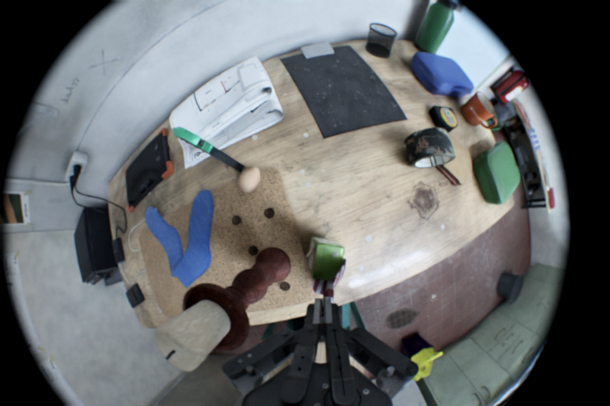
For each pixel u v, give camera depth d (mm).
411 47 252
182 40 188
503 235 717
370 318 1031
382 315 1013
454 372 531
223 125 357
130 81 210
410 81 276
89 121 209
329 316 125
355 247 330
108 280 697
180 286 412
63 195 319
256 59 279
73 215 475
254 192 360
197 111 335
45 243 304
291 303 352
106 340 547
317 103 330
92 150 306
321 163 338
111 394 304
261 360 90
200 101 321
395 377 61
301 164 345
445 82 195
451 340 855
